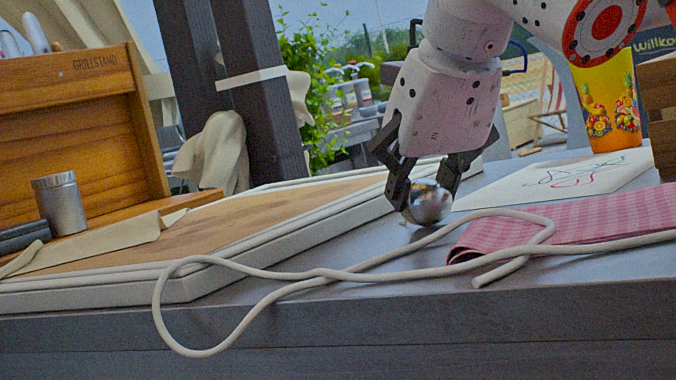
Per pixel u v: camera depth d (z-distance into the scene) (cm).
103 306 89.9
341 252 91.4
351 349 73.3
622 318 59.0
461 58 82.8
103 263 100.1
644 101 92.6
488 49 81.7
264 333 77.1
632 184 92.6
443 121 87.1
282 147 192.8
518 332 63.5
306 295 75.3
